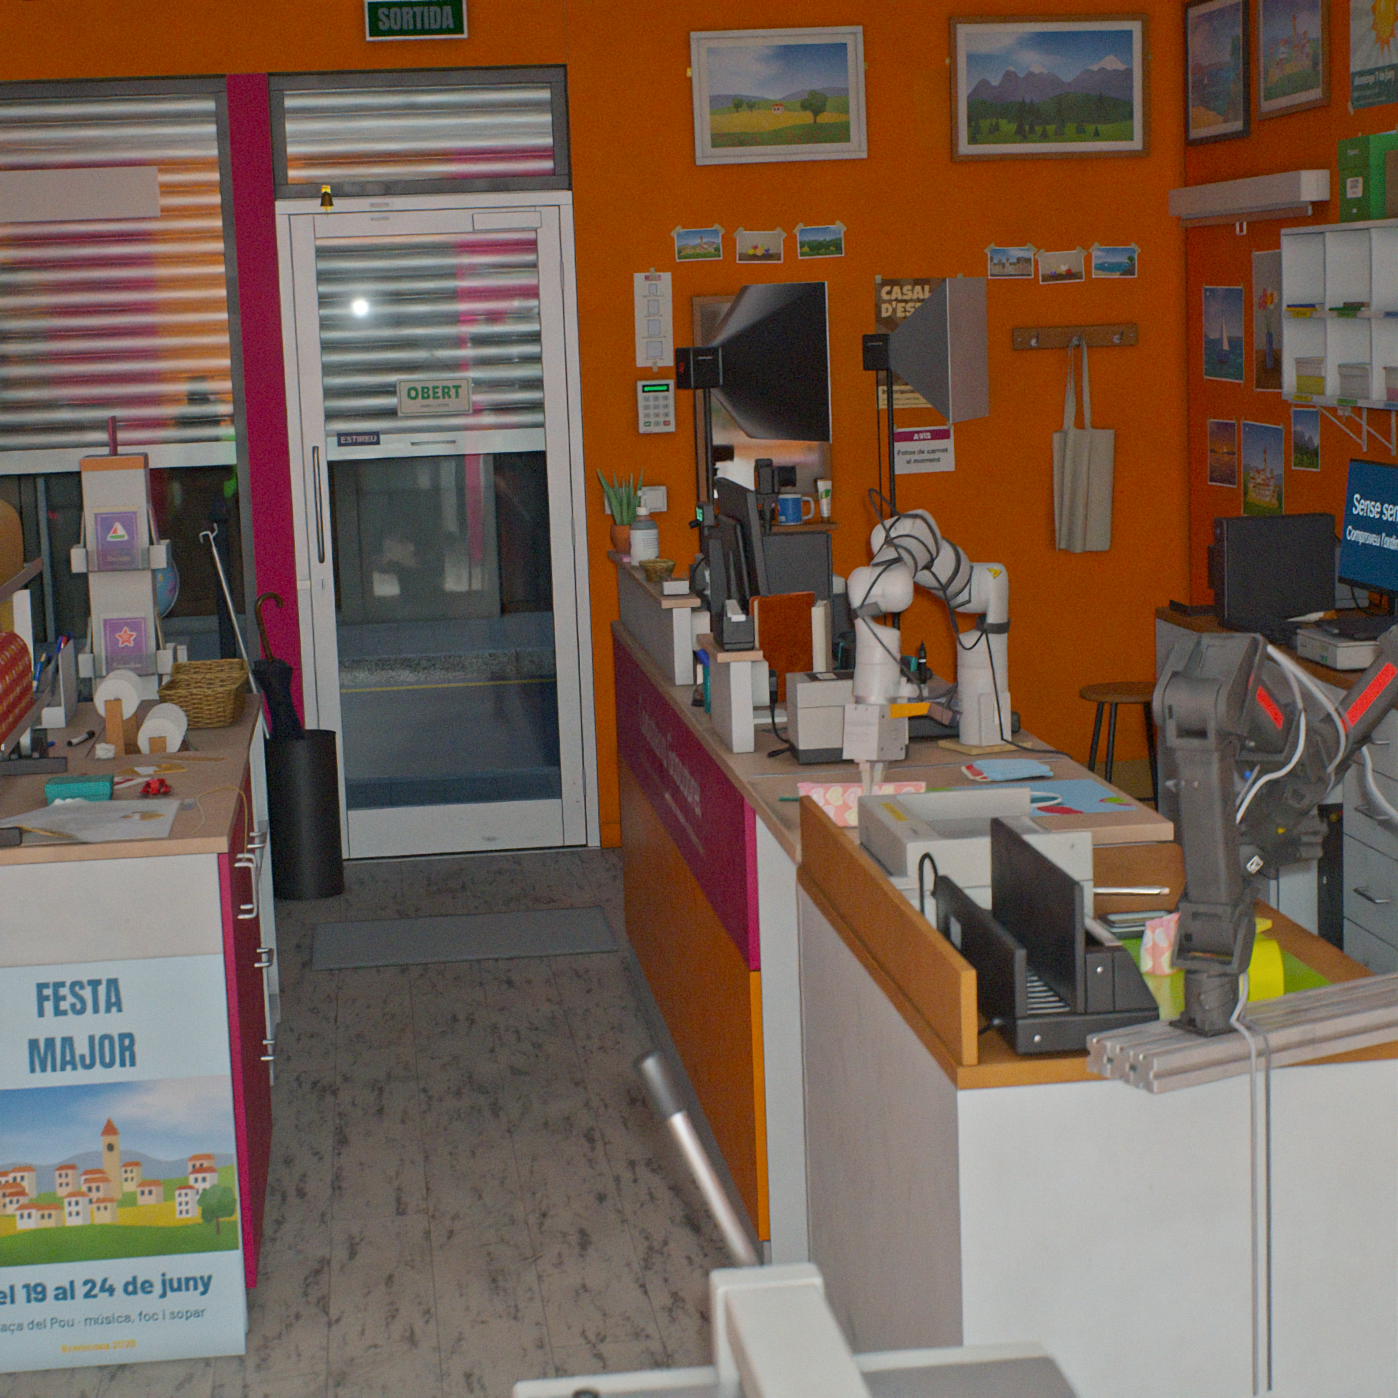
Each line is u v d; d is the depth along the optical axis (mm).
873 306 9087
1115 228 9144
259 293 8851
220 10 8715
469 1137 6064
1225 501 8899
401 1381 4695
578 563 9122
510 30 8828
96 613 7146
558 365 9024
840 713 5010
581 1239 5375
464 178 9010
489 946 7840
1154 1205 3195
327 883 8605
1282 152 8168
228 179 8922
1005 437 9199
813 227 9027
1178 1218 3201
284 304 8895
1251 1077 3041
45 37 8665
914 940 3395
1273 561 7261
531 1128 6113
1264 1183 3207
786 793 4745
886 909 3575
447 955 7734
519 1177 5772
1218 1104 3187
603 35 8864
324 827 8580
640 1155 5890
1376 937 6101
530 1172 5803
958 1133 3156
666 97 8914
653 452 9069
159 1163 4829
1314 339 7216
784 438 7829
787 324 7602
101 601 7143
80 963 4815
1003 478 9217
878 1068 3664
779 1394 1831
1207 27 8779
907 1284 3536
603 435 9043
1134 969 3157
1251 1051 3037
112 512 7108
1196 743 3027
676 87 8914
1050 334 9152
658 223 8968
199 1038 4837
